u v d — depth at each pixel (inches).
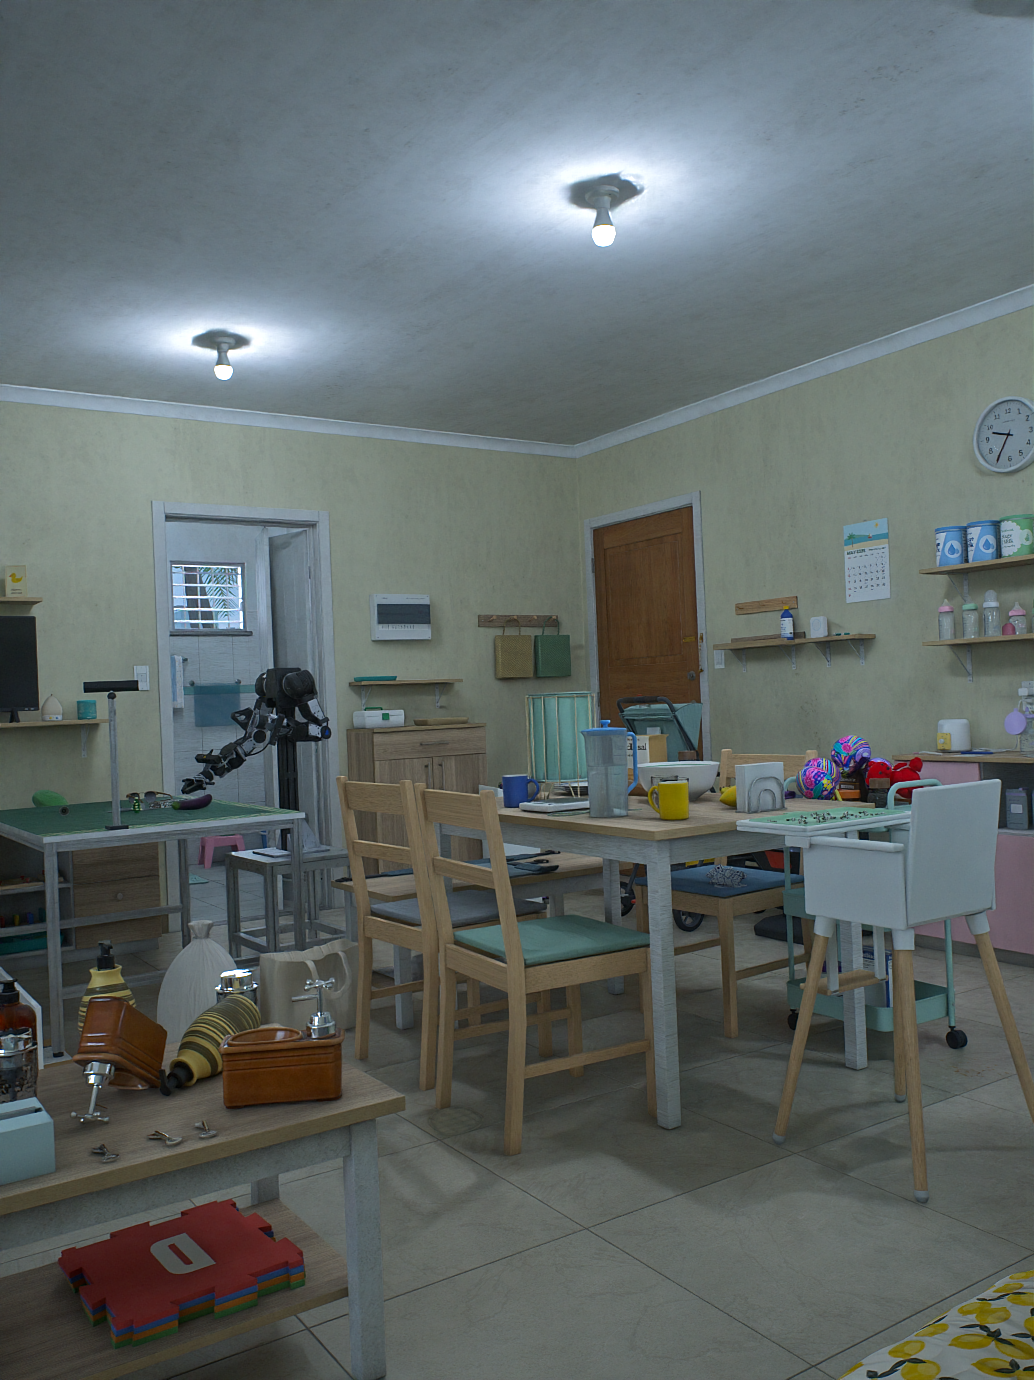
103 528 216.62
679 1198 95.74
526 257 156.70
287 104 114.47
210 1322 68.96
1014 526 175.33
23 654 203.29
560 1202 95.93
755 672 230.50
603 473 269.66
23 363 194.09
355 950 150.86
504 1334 76.31
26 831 149.33
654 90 114.71
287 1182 102.33
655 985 111.50
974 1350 34.80
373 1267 71.66
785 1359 72.14
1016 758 165.77
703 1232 89.55
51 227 140.84
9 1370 64.75
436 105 115.85
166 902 221.17
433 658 254.98
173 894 221.48
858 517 207.77
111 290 162.50
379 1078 129.74
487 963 111.58
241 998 79.99
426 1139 111.01
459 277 163.05
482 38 104.47
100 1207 63.11
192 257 151.93
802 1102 116.73
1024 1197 93.29
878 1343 73.48
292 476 237.82
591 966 111.18
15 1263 89.15
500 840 106.32
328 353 195.56
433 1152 107.72
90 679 214.57
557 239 150.99
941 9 102.93
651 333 191.99
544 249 154.17
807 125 123.15
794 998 139.37
